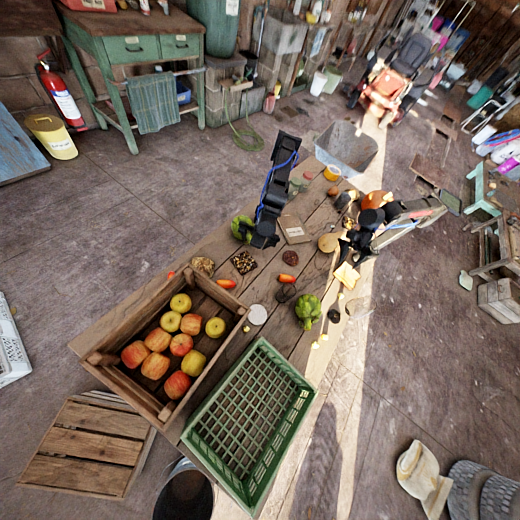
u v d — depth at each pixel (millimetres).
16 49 1384
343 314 908
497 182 3643
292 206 1149
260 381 691
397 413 1547
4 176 1466
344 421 1419
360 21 4328
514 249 2342
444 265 2585
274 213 578
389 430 1474
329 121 3633
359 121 4017
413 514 1280
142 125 1817
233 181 2233
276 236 721
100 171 1819
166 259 1608
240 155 2479
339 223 1192
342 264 1018
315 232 1102
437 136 5140
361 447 1373
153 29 1491
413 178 3500
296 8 2917
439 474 1429
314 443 1310
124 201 1746
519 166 4378
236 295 811
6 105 1502
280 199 557
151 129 1895
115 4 1403
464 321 2212
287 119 3235
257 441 614
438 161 4365
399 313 2011
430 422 1585
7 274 1277
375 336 1811
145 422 945
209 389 641
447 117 6280
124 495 830
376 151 2190
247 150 2554
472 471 1361
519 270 2298
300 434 1312
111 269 1461
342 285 983
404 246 2539
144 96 1666
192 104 2275
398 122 4224
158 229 1711
